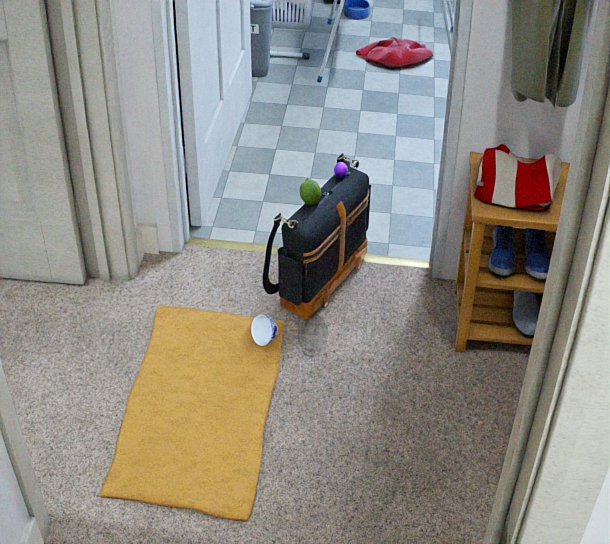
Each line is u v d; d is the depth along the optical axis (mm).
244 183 3165
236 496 2203
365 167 3243
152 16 2396
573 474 801
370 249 2913
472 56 2347
